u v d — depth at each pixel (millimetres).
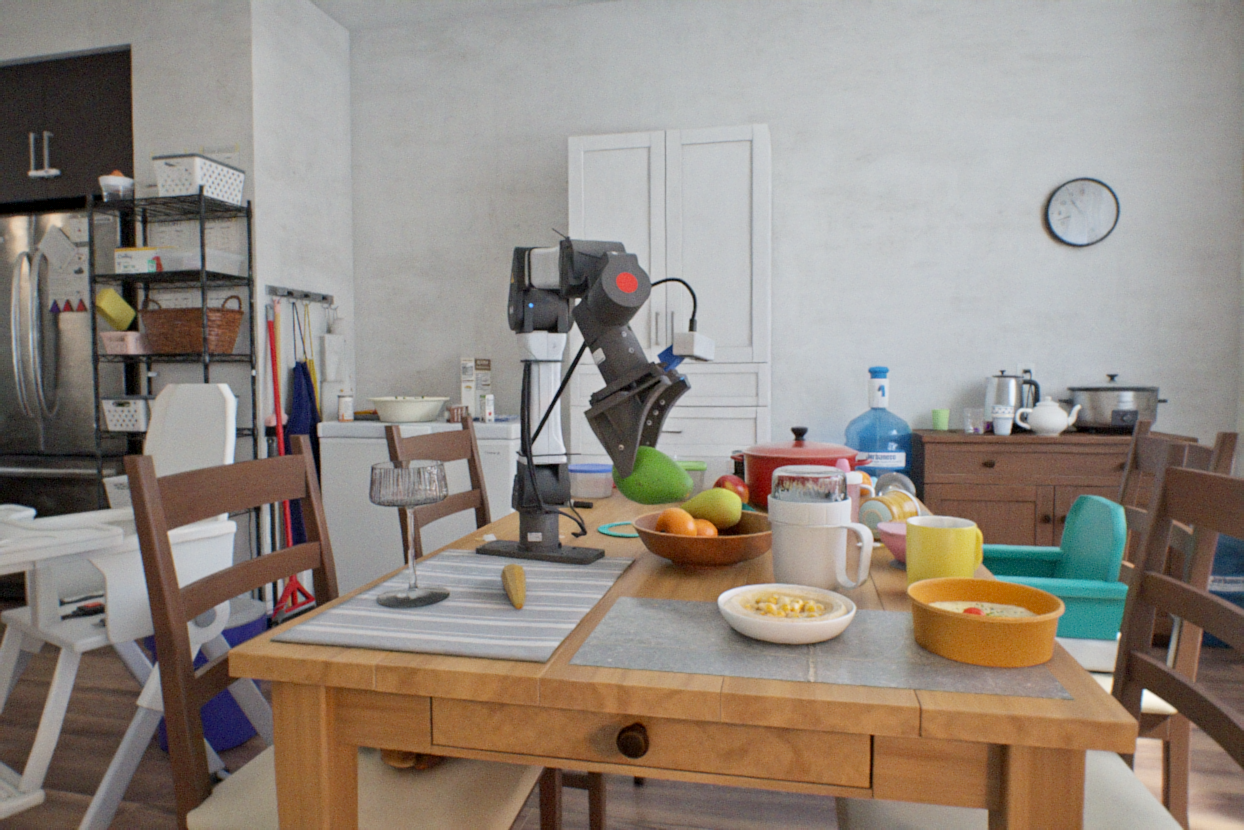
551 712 776
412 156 3755
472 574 1100
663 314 3083
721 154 3012
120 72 3294
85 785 1938
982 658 742
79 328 3312
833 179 3351
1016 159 3193
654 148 3057
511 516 1566
